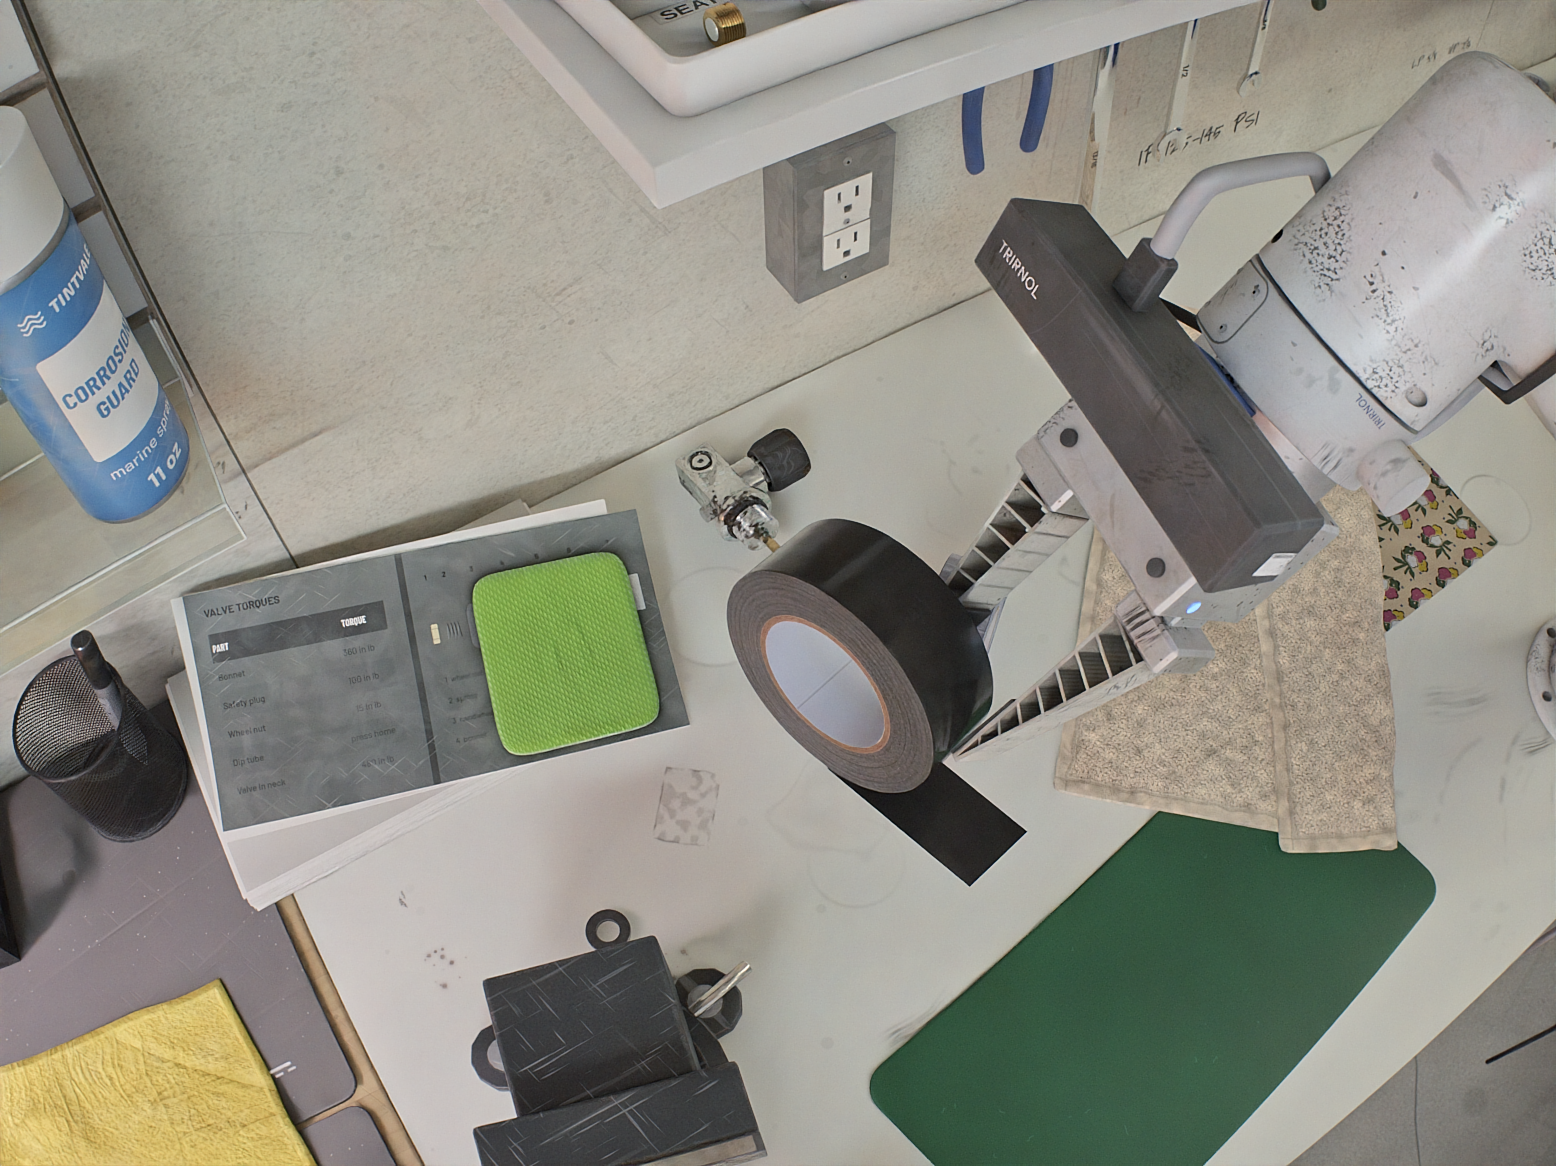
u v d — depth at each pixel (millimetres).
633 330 825
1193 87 942
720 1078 572
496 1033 601
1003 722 445
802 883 755
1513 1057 1522
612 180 716
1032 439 436
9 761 766
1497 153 303
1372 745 783
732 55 405
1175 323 344
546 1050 597
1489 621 842
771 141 425
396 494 813
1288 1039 692
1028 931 737
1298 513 308
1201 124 988
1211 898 742
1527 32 1170
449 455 815
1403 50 1064
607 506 898
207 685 755
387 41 562
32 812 766
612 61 440
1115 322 330
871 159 760
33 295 440
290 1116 668
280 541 781
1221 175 310
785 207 773
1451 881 741
